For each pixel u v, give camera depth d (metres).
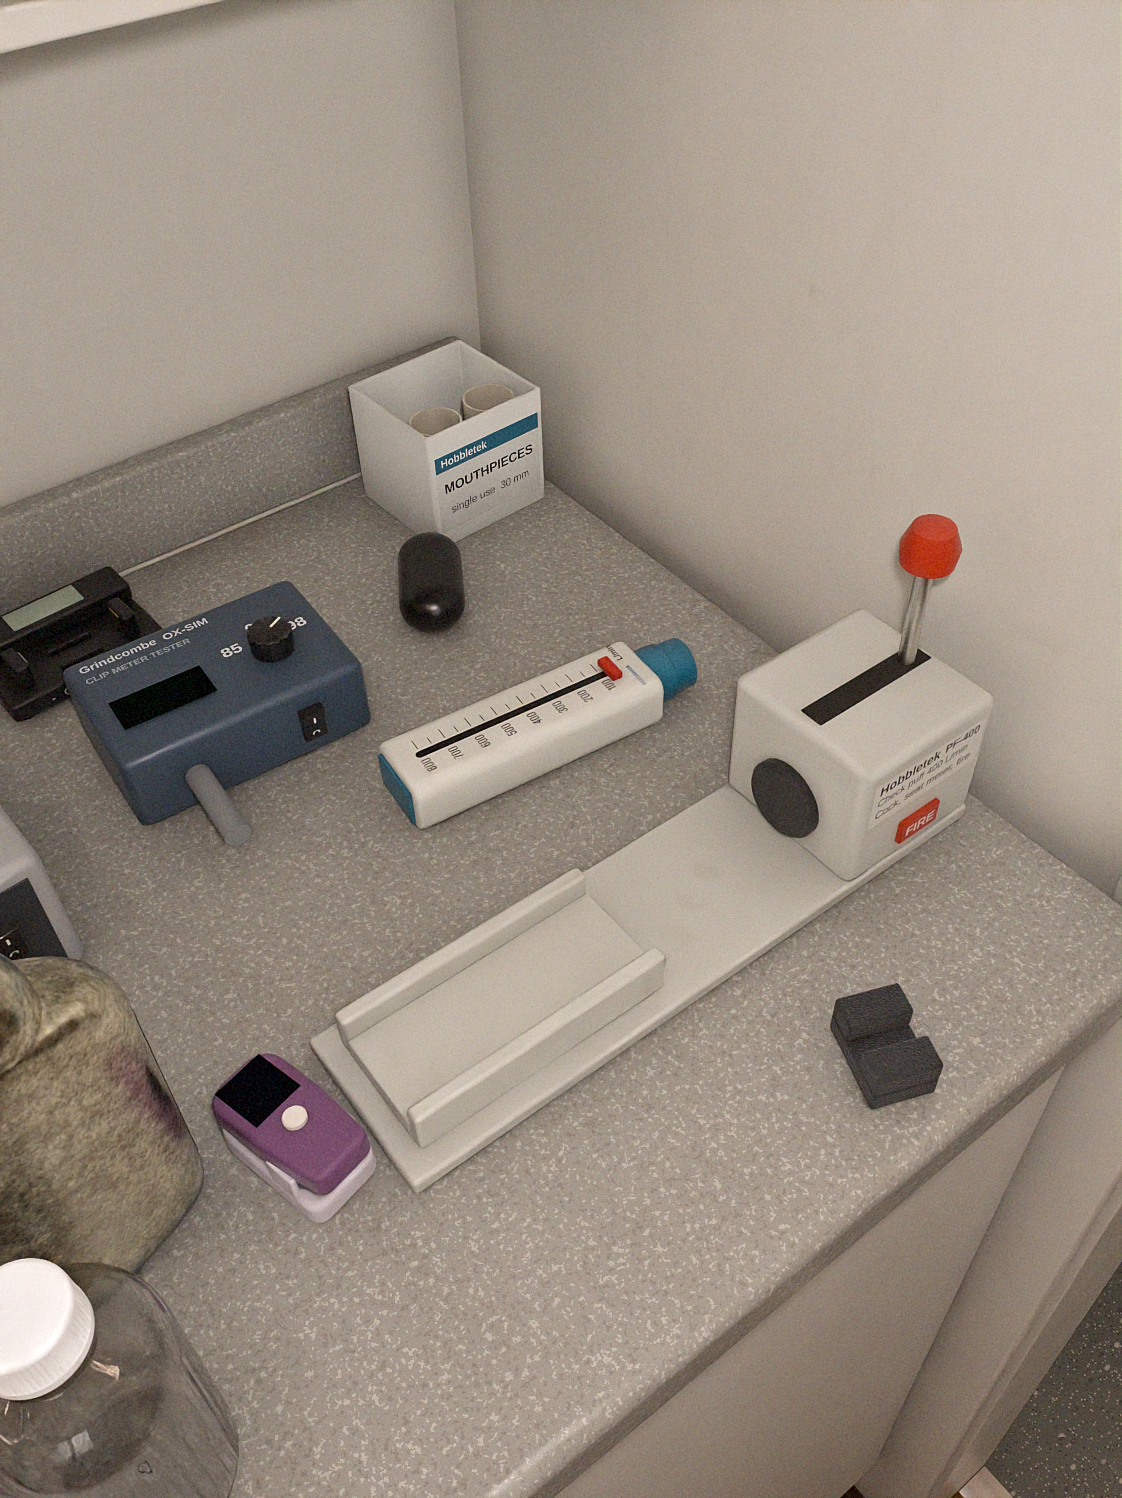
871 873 0.580
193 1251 0.477
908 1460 1.088
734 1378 0.601
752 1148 0.499
